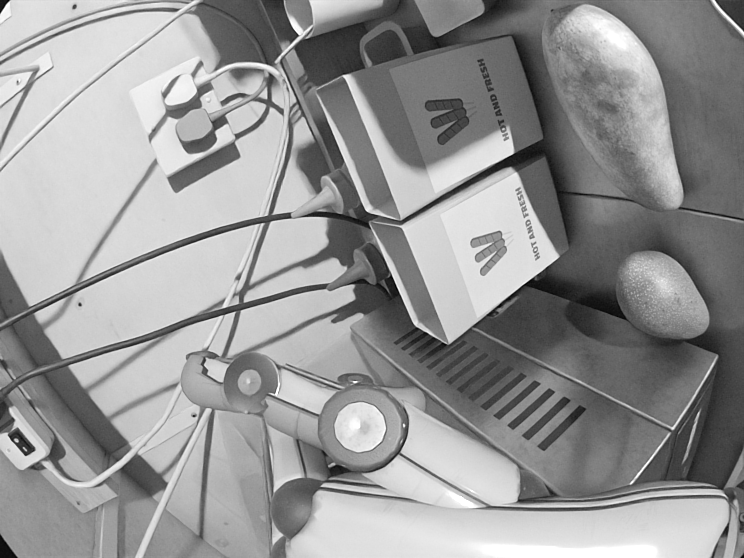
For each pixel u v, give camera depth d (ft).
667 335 0.762
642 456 0.634
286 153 1.496
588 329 1.044
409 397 0.520
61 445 0.863
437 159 0.860
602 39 0.544
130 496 1.314
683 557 0.178
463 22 0.902
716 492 0.218
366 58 1.284
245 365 0.366
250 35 1.238
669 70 0.578
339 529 0.260
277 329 1.634
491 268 1.003
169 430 1.486
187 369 0.376
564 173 1.022
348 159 0.954
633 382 0.810
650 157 0.627
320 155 1.557
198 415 1.535
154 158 1.275
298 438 0.357
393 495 0.281
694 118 0.586
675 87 0.588
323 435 0.321
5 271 1.055
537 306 1.241
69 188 1.140
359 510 0.267
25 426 0.722
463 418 0.968
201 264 1.443
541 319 1.177
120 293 1.315
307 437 0.339
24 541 0.548
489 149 0.913
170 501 1.550
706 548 0.178
